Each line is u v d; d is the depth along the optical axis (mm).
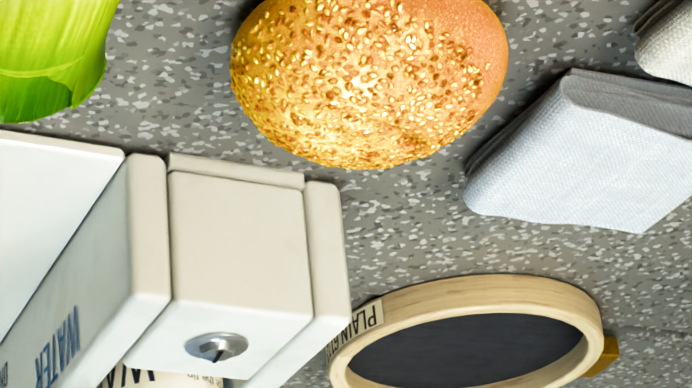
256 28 412
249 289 480
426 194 530
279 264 489
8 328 581
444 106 417
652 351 675
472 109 426
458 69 412
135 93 460
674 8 438
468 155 510
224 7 426
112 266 481
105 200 497
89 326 494
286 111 416
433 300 586
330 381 670
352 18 401
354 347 604
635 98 472
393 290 595
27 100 386
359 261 571
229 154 495
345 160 434
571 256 583
